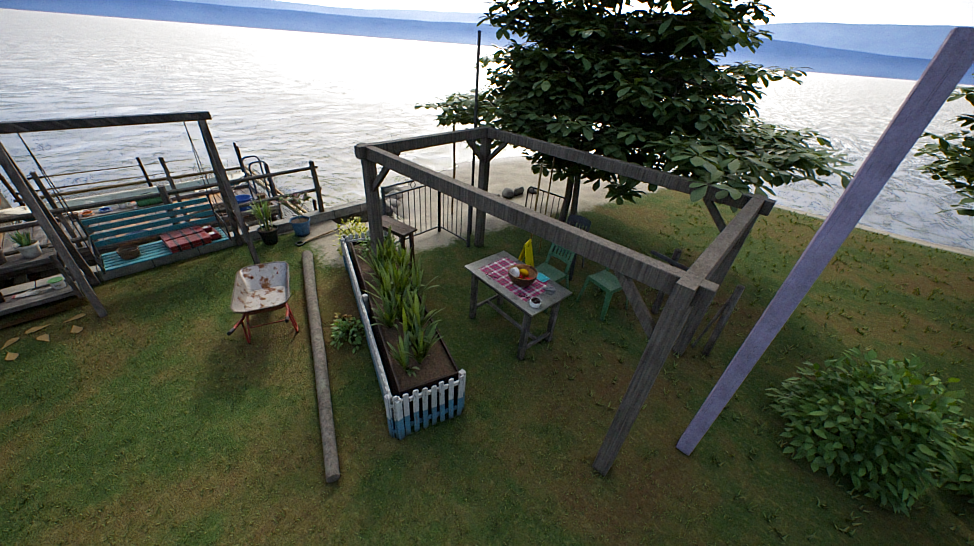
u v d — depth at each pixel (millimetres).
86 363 3317
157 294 4218
